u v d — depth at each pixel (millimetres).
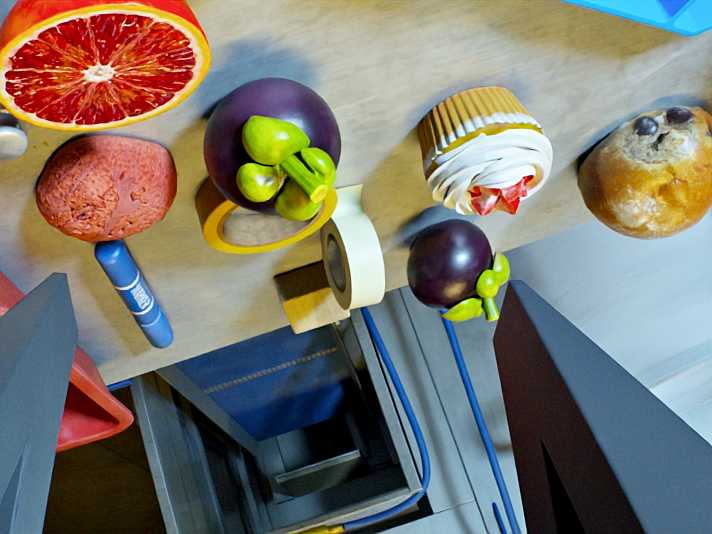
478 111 438
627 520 73
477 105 440
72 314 101
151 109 321
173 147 414
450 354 1804
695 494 73
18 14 263
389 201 530
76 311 530
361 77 411
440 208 560
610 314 1278
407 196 532
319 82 405
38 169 393
